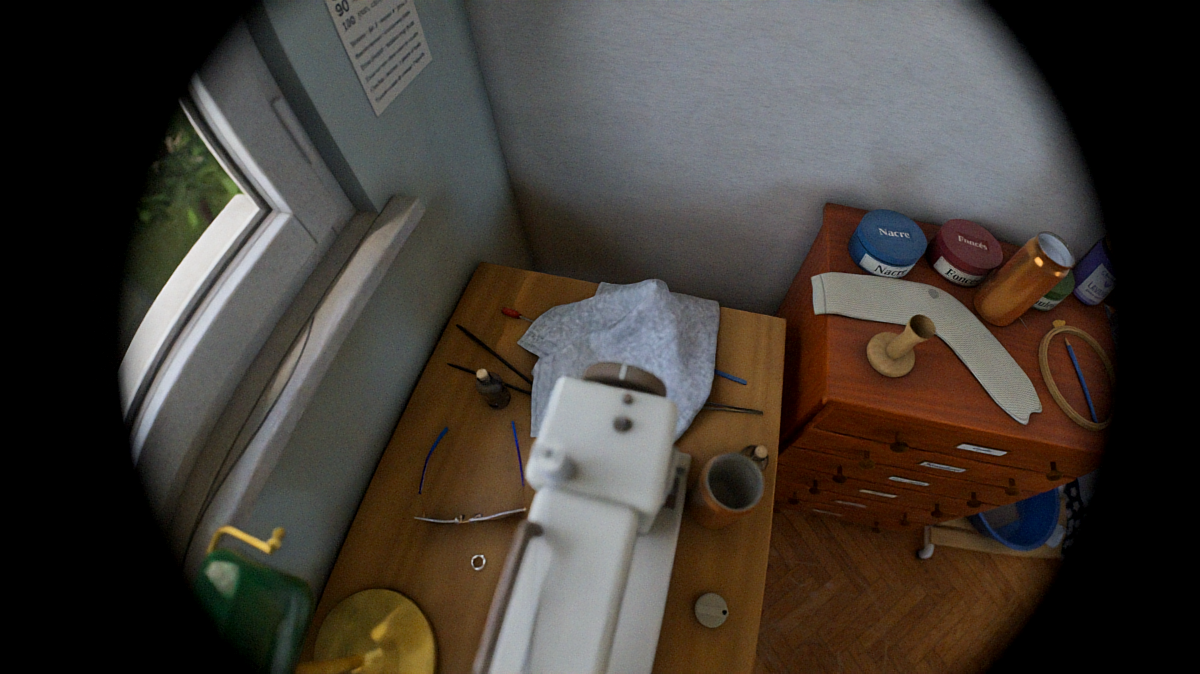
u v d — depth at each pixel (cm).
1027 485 69.9
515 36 65.5
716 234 92.9
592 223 99.2
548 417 39.0
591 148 81.6
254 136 37.3
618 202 91.8
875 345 59.1
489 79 73.3
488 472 64.8
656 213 91.9
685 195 85.9
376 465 66.7
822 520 128.0
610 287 81.1
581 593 31.7
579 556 33.0
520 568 29.3
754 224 87.9
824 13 52.4
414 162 61.2
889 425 62.2
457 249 78.5
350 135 48.3
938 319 63.2
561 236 105.8
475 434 67.8
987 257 63.8
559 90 72.5
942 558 120.3
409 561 58.4
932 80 55.2
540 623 30.6
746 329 76.7
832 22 53.0
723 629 53.8
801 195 79.0
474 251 84.8
